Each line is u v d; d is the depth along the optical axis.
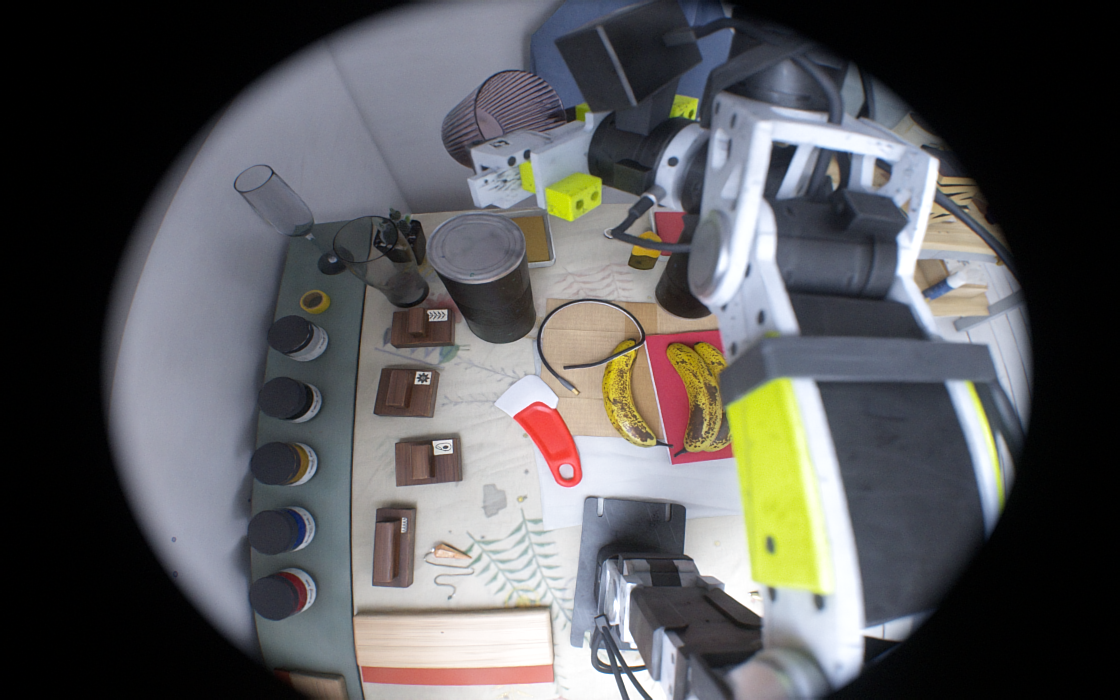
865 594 0.082
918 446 0.102
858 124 0.150
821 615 0.084
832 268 0.138
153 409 0.380
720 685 0.109
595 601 0.459
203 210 0.459
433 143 1.086
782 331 0.119
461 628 0.436
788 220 0.137
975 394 0.110
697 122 0.214
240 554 0.482
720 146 0.160
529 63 0.856
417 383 0.530
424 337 0.553
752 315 0.139
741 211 0.135
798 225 0.136
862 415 0.107
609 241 0.639
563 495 0.510
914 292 0.132
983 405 0.112
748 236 0.138
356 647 0.424
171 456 0.398
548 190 0.232
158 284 0.392
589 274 0.618
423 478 0.491
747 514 0.121
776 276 0.132
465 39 0.773
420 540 0.488
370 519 0.495
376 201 1.072
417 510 0.500
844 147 0.137
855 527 0.091
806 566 0.087
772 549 0.103
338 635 0.448
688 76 0.866
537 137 0.224
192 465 0.429
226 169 0.495
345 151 0.879
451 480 0.491
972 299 1.410
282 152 0.632
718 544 0.493
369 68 0.814
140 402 0.362
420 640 0.430
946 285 1.241
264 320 0.596
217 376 0.489
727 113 0.144
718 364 0.519
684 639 0.196
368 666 0.422
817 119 0.154
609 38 0.151
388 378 0.532
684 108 0.247
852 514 0.092
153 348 0.386
